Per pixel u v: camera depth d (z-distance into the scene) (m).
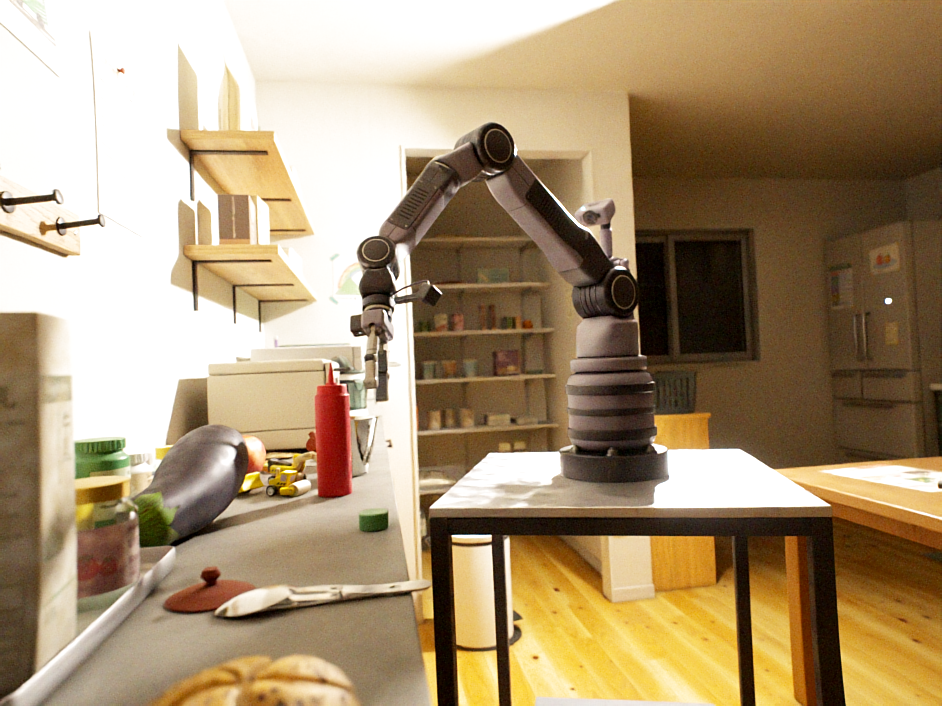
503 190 1.091
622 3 2.201
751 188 4.468
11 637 0.403
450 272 4.085
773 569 3.184
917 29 2.514
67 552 0.454
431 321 4.053
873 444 4.130
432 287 0.875
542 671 2.235
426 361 3.761
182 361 1.496
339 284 2.687
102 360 1.049
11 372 0.406
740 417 4.398
